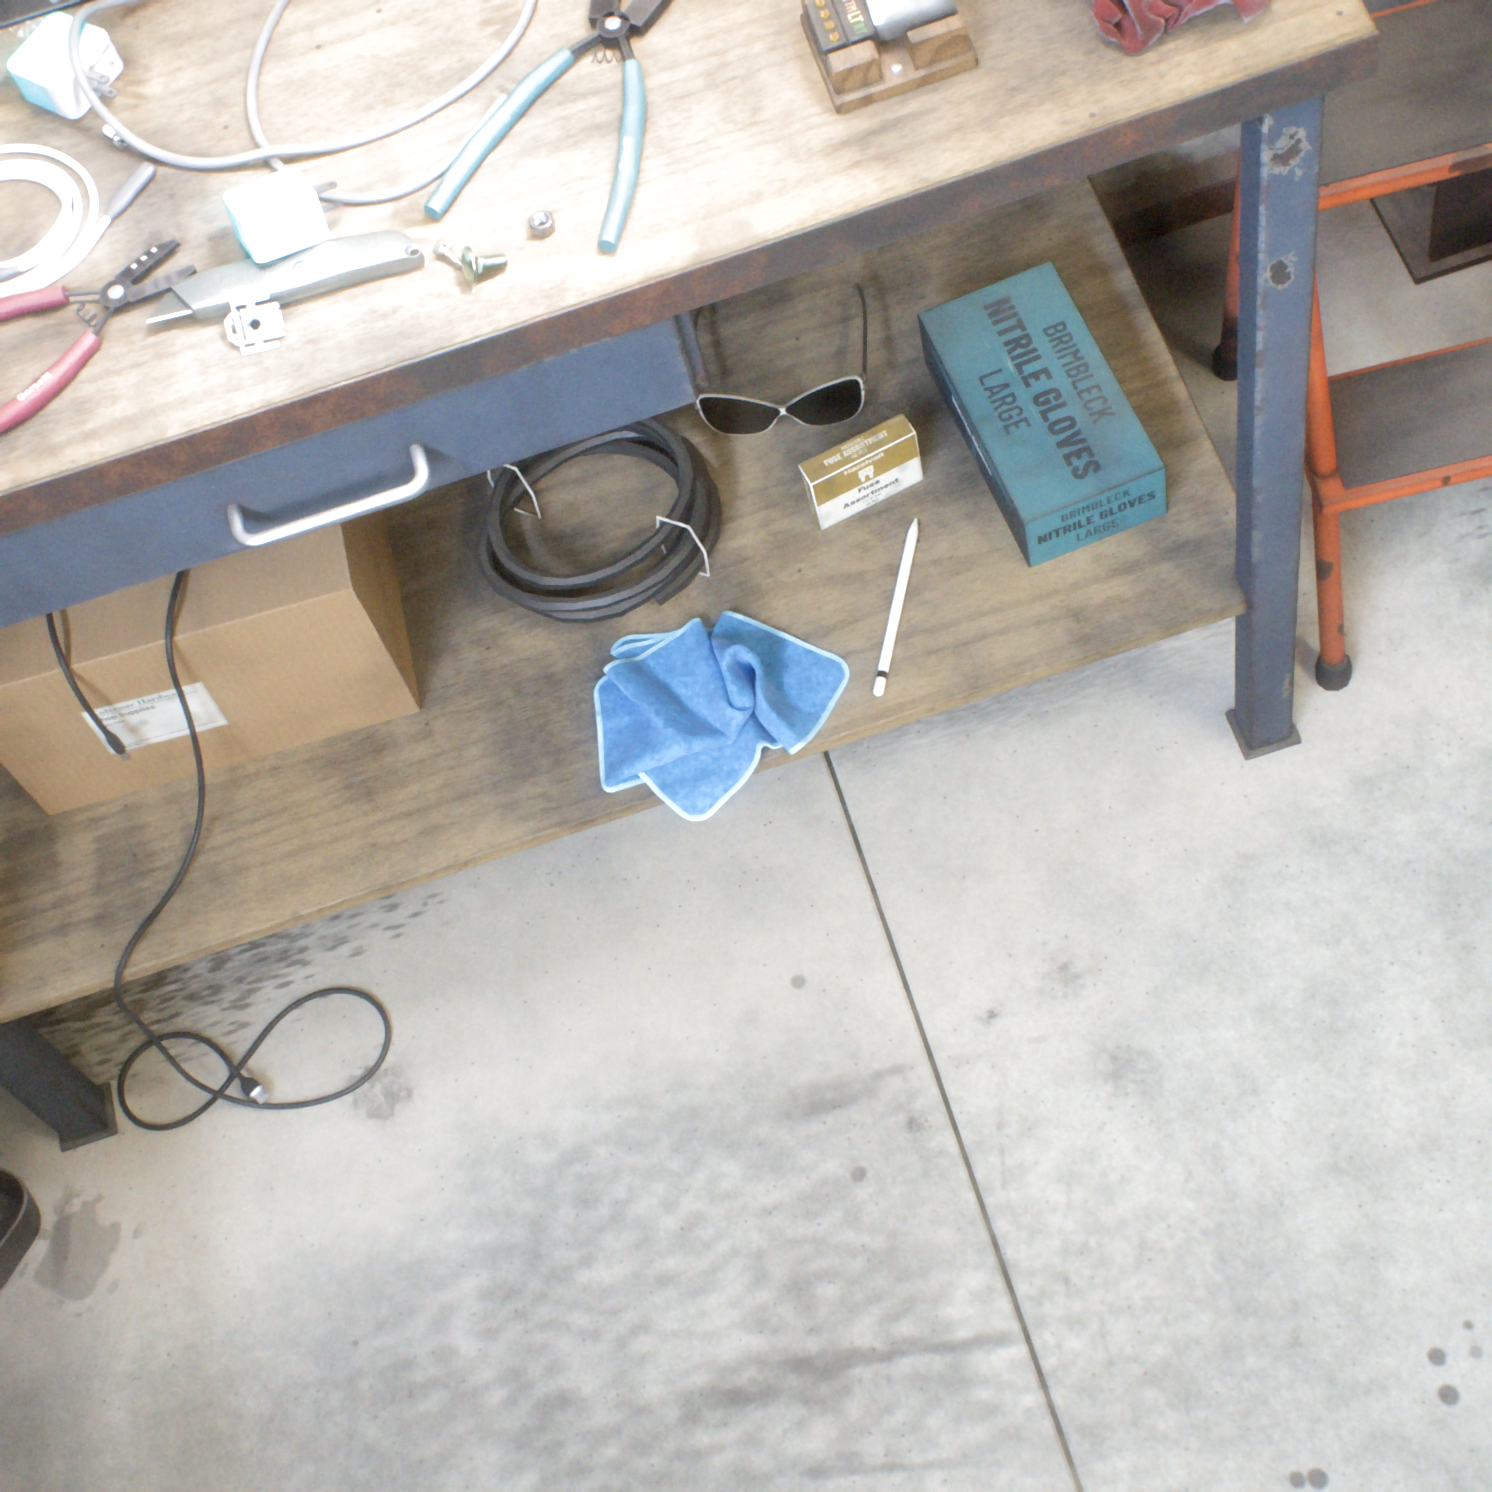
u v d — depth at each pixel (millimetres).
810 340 2289
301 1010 2335
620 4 1619
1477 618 2321
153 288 1561
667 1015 2269
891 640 2116
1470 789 2243
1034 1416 2050
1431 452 2117
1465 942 2177
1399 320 2489
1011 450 2111
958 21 1519
